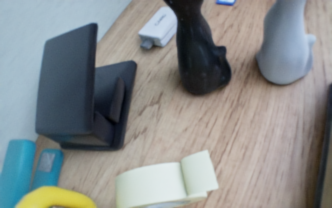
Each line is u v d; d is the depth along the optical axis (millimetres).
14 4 166
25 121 204
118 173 161
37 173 181
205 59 142
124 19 286
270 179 121
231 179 131
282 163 123
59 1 208
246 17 207
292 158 122
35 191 84
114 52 249
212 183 84
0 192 137
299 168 117
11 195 132
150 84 200
